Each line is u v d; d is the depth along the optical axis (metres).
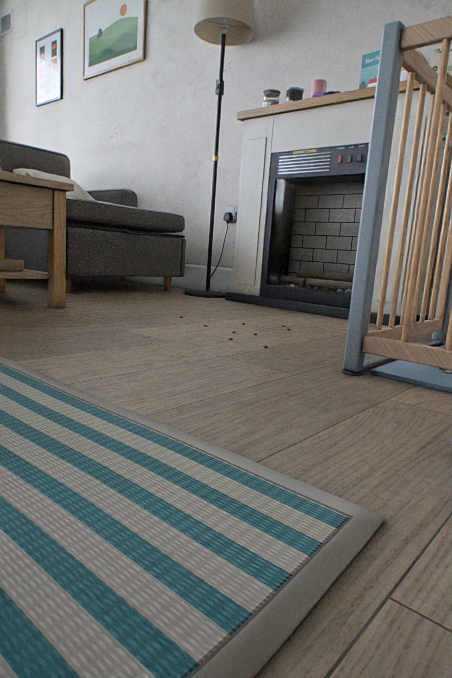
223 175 2.582
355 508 0.428
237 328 1.455
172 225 2.445
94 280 2.985
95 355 0.966
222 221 2.616
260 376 0.893
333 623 0.296
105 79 3.207
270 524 0.392
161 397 0.723
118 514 0.391
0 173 1.390
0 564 0.321
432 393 0.860
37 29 3.733
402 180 1.723
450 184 1.242
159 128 2.891
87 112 3.380
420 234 0.851
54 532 0.360
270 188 2.125
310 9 2.149
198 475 0.469
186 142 2.748
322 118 1.920
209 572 0.328
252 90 2.403
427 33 0.810
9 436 0.529
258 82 2.374
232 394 0.765
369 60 1.867
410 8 1.862
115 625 0.276
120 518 0.385
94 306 1.731
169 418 0.636
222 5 2.124
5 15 4.049
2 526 0.363
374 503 0.449
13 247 2.285
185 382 0.815
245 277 2.256
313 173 1.974
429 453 0.579
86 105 3.381
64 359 0.915
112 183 3.257
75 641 0.263
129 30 2.974
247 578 0.325
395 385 0.898
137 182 3.077
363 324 0.933
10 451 0.492
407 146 1.701
